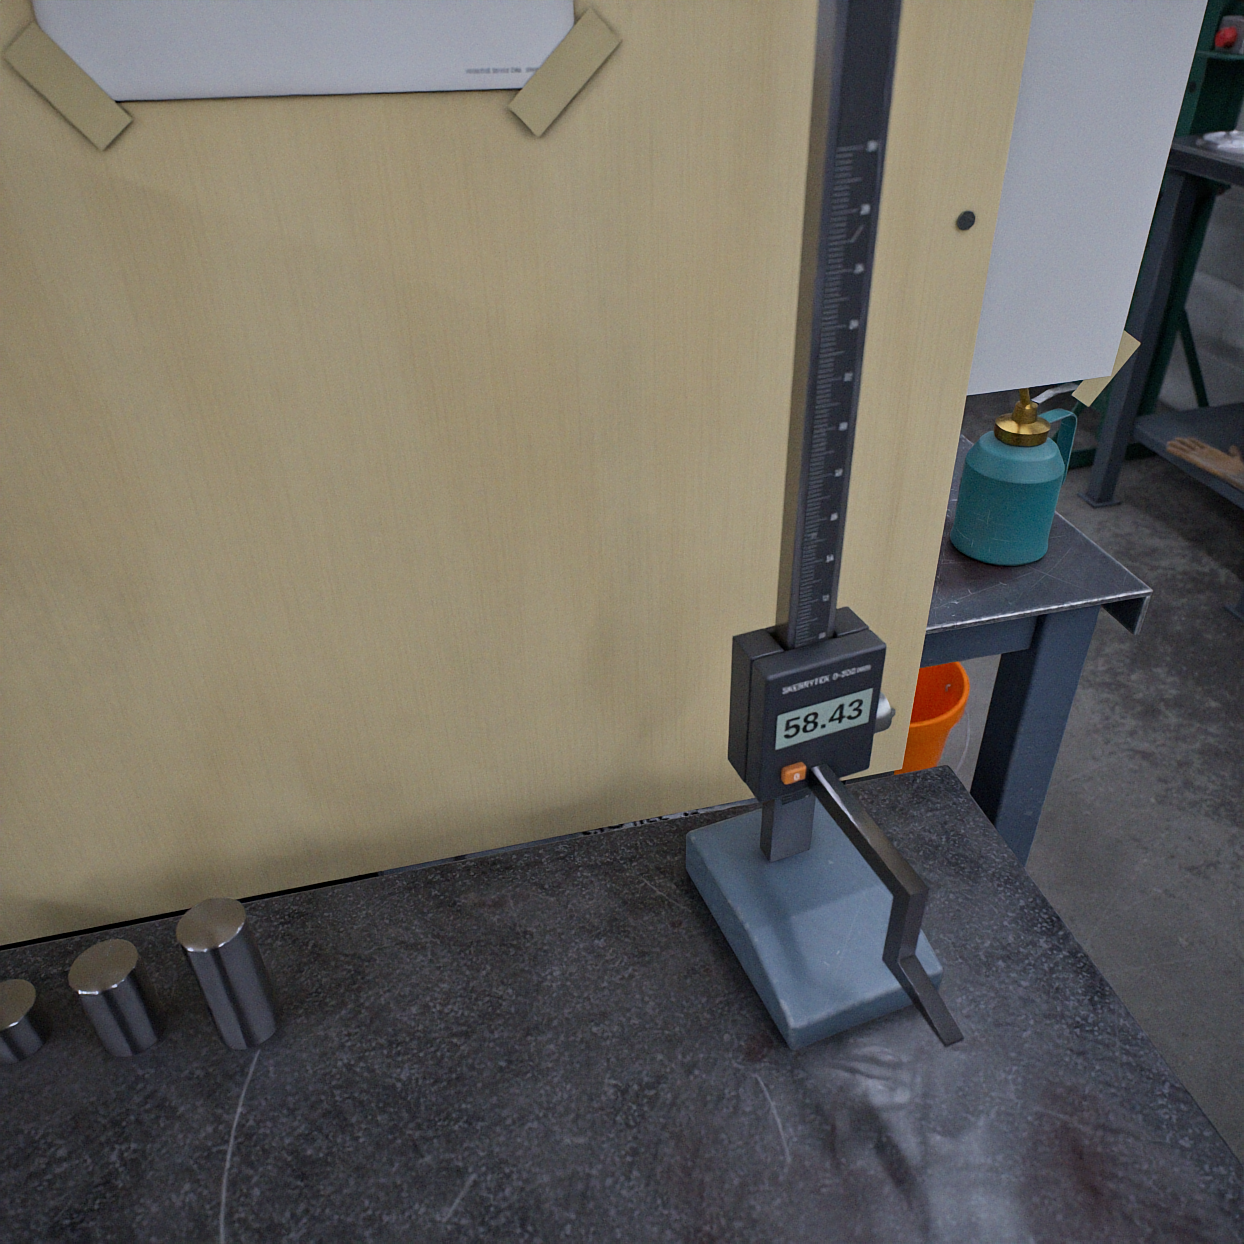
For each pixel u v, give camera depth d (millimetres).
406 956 530
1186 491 2742
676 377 553
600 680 658
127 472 514
